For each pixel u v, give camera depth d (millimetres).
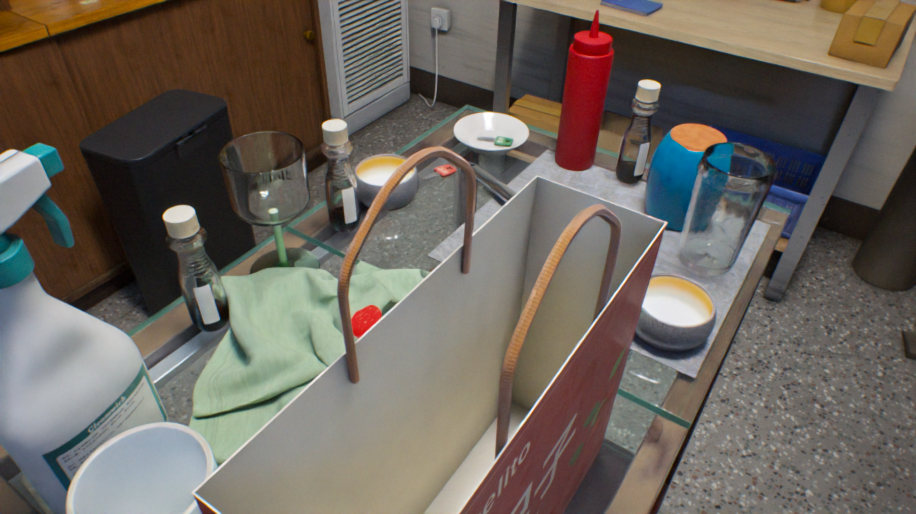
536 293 235
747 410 1778
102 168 1596
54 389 423
